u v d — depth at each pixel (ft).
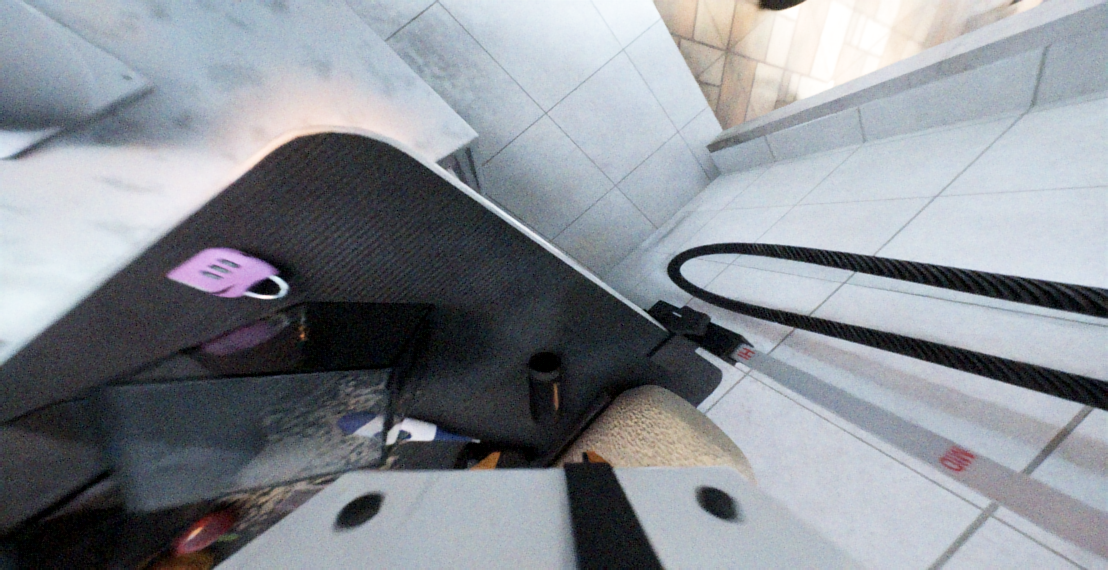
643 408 0.650
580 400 0.791
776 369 0.607
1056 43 1.178
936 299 1.027
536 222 2.556
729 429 1.138
